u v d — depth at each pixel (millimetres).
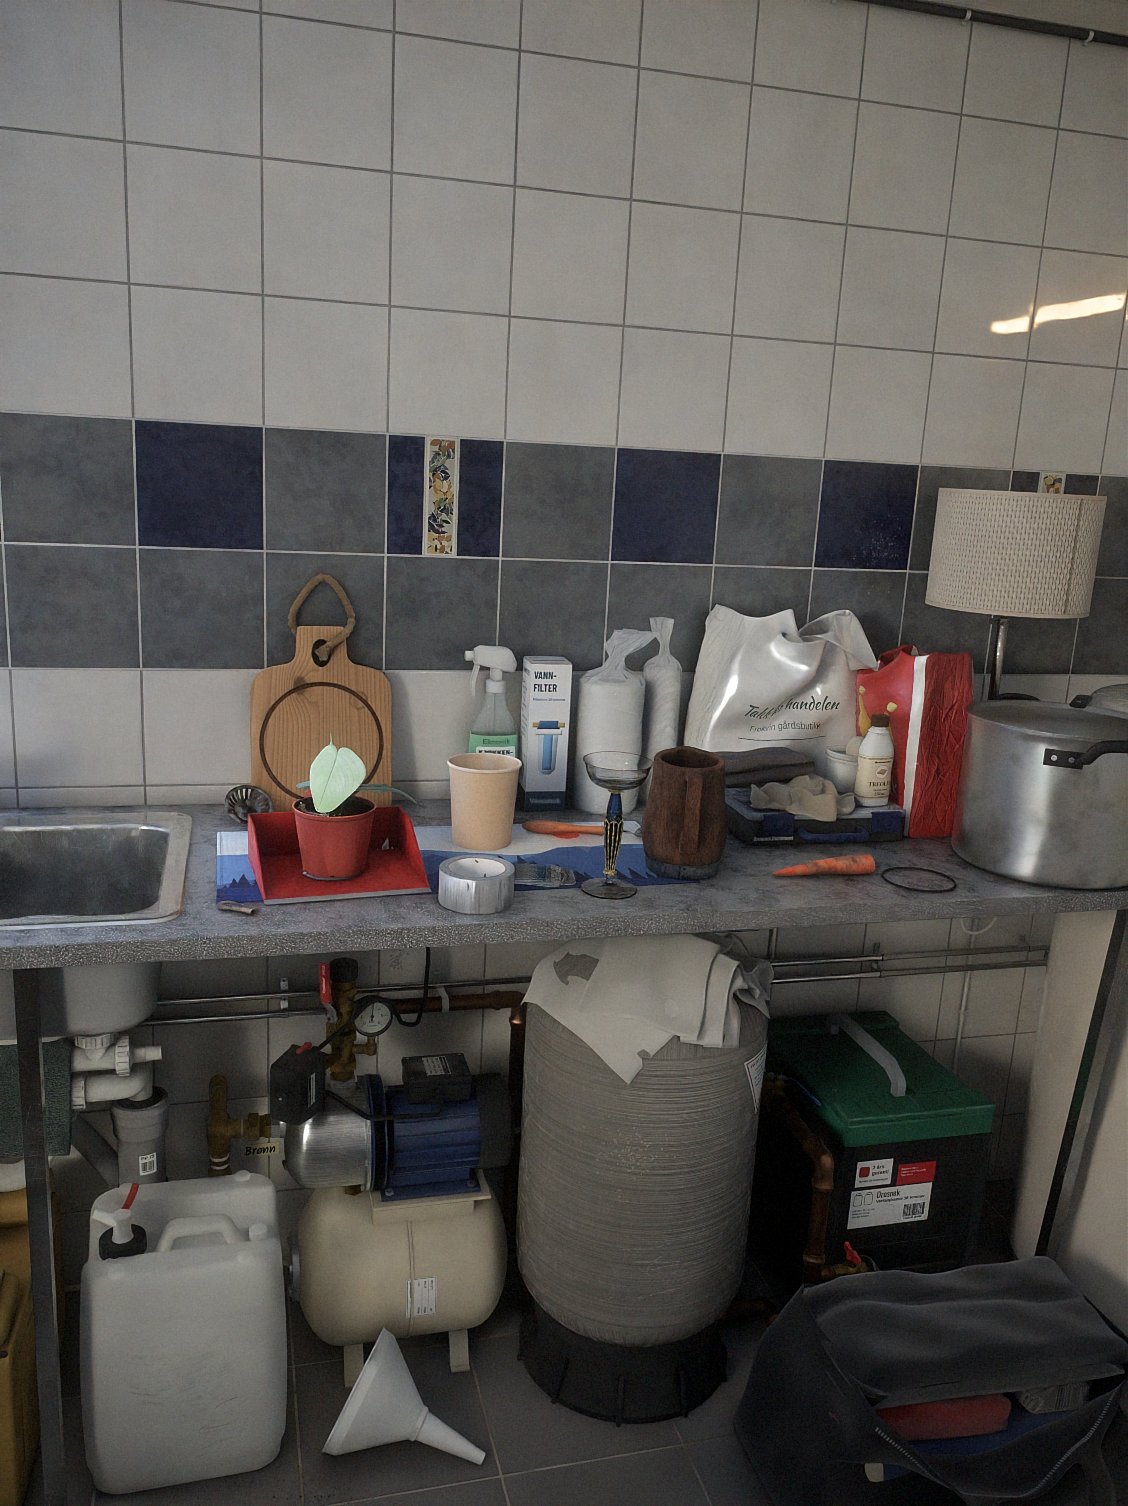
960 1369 1747
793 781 2039
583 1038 1830
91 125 1784
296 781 2026
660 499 2147
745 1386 2065
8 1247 1886
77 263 1823
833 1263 2140
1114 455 2363
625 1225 1870
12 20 1728
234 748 2058
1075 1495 1785
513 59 1911
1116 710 2070
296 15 1819
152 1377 1735
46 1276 1609
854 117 2073
